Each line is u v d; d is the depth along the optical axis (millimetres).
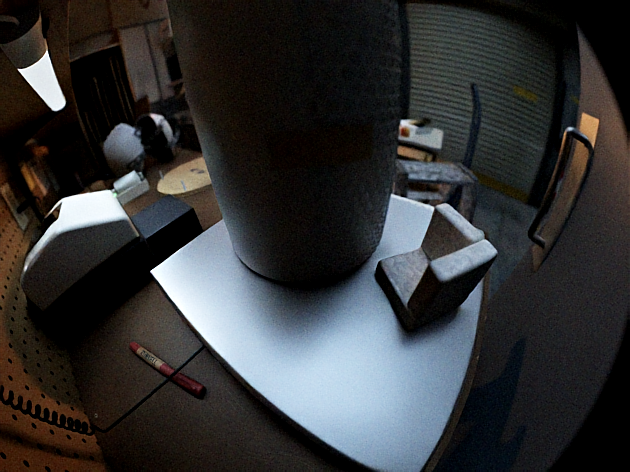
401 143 1257
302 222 159
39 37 51
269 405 129
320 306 192
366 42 87
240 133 126
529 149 1224
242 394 191
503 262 1095
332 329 172
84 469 64
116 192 646
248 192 156
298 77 96
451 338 135
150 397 186
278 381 143
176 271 252
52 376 143
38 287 179
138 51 1307
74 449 78
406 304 155
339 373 141
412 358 134
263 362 157
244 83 104
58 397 125
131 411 152
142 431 149
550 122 809
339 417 113
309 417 117
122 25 1048
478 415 160
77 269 228
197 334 185
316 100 107
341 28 80
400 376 126
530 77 757
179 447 140
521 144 1293
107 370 209
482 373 243
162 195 606
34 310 193
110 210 275
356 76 100
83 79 996
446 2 950
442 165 842
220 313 200
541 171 1171
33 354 133
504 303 314
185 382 190
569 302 85
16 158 309
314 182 141
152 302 303
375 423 103
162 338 253
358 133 119
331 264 194
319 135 117
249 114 116
